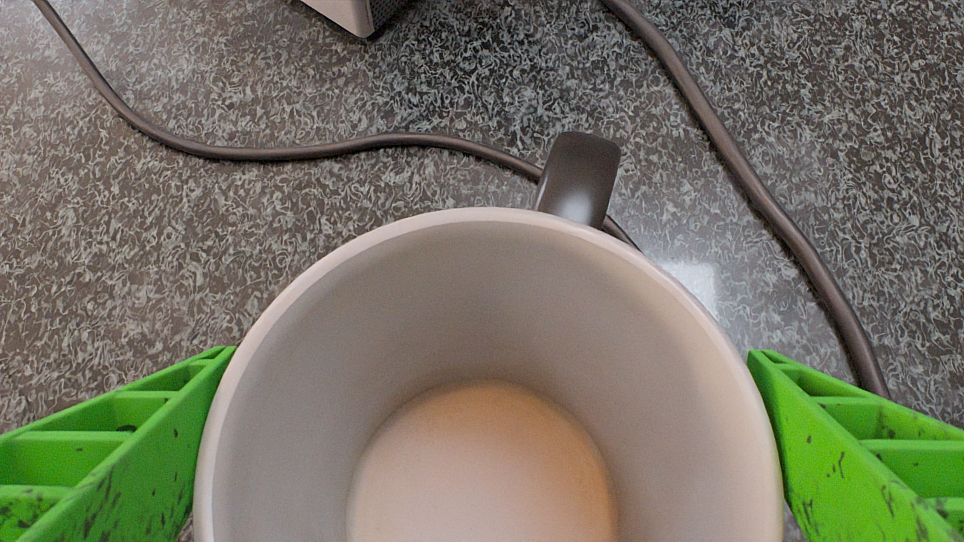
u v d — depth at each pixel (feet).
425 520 0.616
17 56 0.857
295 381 0.445
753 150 0.794
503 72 0.840
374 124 0.812
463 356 0.611
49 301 0.728
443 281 0.478
